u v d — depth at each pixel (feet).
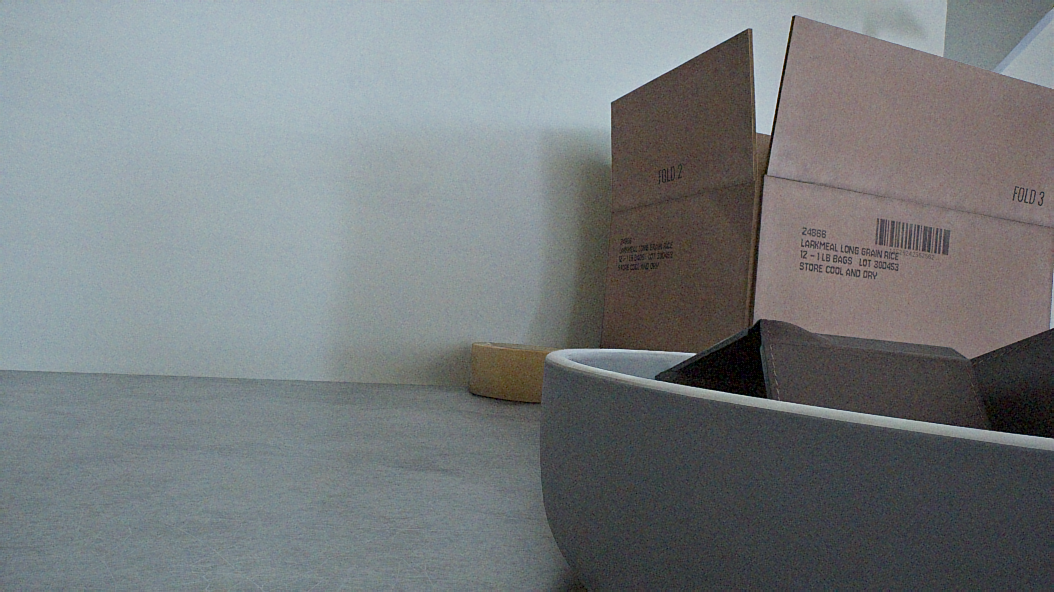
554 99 2.671
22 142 1.979
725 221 1.803
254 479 1.001
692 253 1.931
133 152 2.093
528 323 2.644
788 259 1.725
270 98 2.250
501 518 0.916
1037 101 1.974
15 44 1.968
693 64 1.928
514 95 2.602
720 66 1.817
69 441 1.133
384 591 0.655
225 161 2.198
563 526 0.585
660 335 2.047
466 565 0.739
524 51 2.616
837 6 3.273
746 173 1.733
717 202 1.842
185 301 2.159
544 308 2.671
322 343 2.332
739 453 0.420
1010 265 2.002
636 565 0.484
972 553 0.348
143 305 2.112
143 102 2.102
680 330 1.954
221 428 1.340
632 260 2.242
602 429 0.519
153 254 2.121
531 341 2.651
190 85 2.153
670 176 2.054
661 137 2.093
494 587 0.686
